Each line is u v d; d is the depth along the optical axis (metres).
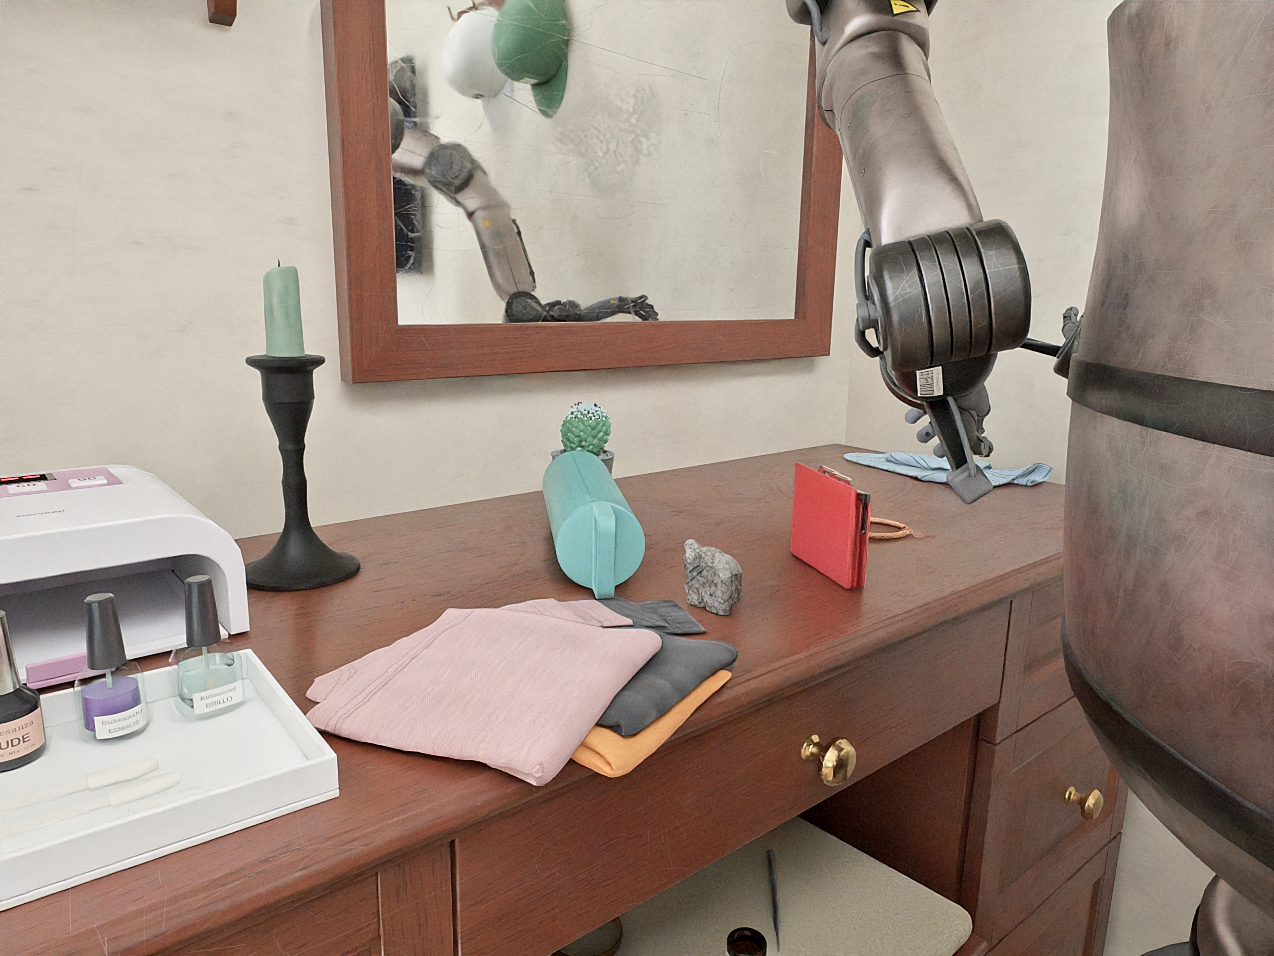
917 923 0.769
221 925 0.345
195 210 0.756
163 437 0.772
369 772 0.429
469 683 0.471
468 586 0.695
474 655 0.494
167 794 0.401
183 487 0.789
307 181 0.811
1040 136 1.119
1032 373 1.165
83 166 0.699
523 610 0.579
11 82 0.661
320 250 0.830
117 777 0.410
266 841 0.375
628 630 0.519
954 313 0.428
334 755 0.404
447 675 0.481
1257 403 0.272
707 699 0.519
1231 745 0.297
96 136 0.701
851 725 0.647
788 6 0.619
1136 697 0.346
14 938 0.318
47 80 0.675
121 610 0.610
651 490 1.034
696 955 0.728
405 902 0.419
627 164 1.029
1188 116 0.305
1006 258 0.420
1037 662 0.853
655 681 0.490
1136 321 0.337
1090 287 0.399
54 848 0.338
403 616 0.631
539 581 0.710
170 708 0.481
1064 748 0.940
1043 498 1.029
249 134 0.773
